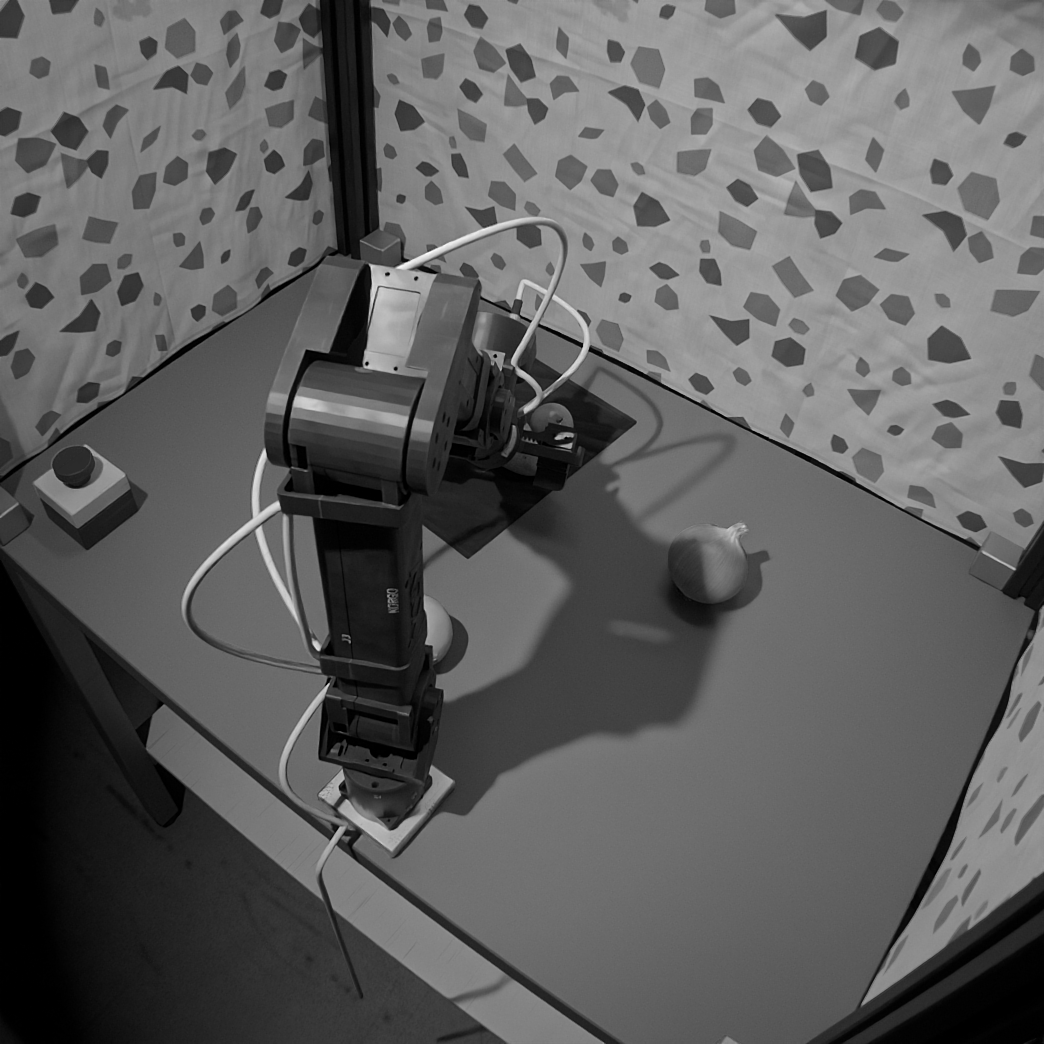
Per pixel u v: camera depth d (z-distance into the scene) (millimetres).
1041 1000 307
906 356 888
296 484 492
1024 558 884
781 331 960
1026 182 714
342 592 560
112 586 881
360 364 509
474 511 963
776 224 889
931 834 751
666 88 872
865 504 997
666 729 812
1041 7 625
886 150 779
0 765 1540
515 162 1036
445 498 973
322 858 704
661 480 1005
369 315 511
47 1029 1259
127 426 1022
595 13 865
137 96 881
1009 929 332
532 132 997
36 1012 1274
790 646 873
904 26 702
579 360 837
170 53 883
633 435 1048
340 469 477
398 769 691
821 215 854
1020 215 734
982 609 910
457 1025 1318
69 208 874
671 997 661
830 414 989
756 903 711
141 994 1311
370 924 1196
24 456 979
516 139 1015
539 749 794
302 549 922
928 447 930
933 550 958
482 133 1038
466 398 629
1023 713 725
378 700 640
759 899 713
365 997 1338
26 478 965
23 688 1644
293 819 1287
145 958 1349
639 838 745
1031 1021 316
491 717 812
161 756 1336
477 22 948
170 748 1345
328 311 491
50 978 1311
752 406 1043
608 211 1005
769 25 770
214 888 1433
